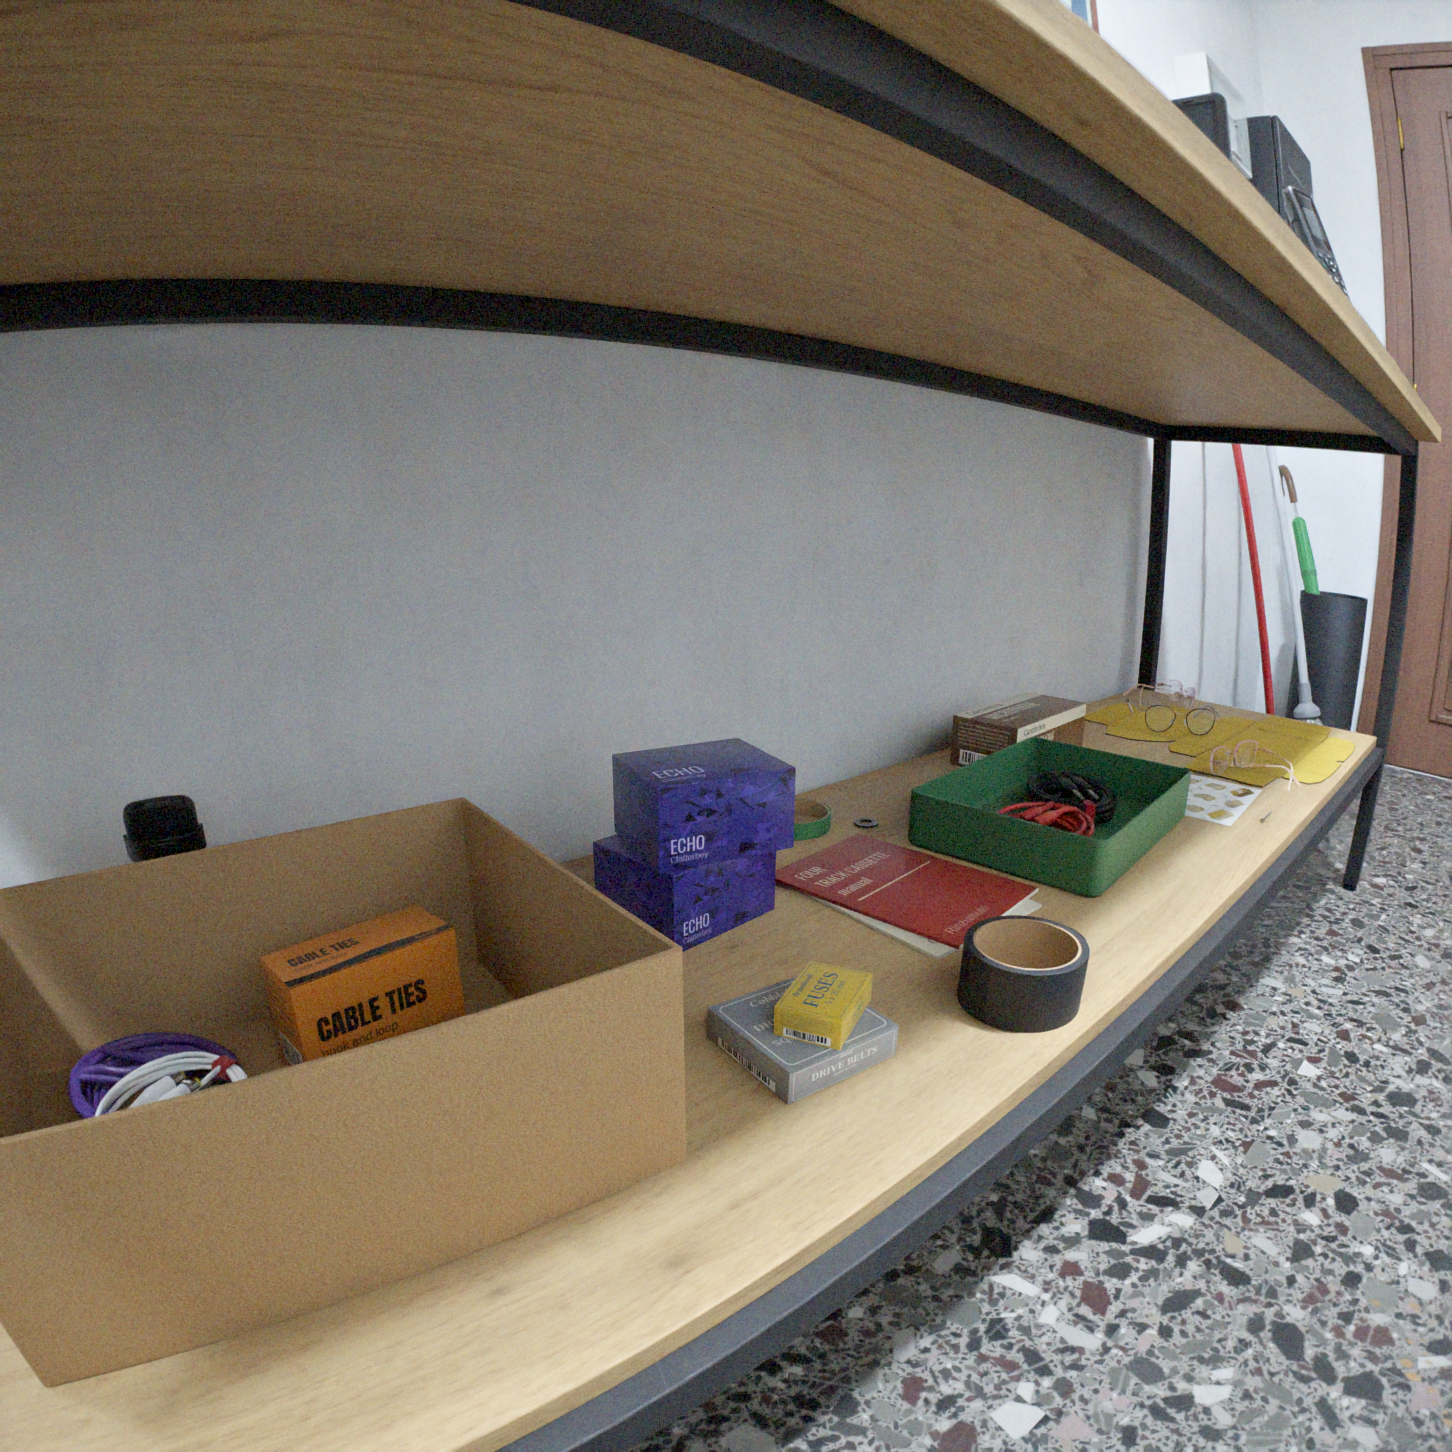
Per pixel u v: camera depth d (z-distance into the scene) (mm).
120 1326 278
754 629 1036
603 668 910
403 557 747
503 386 772
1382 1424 448
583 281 662
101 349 539
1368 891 1405
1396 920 1284
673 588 948
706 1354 353
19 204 320
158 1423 258
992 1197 792
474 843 635
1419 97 1632
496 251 559
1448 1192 676
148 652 617
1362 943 1222
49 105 235
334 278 586
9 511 521
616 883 737
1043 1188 798
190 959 533
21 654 548
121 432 566
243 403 625
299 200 410
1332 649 2068
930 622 1256
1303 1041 990
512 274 627
